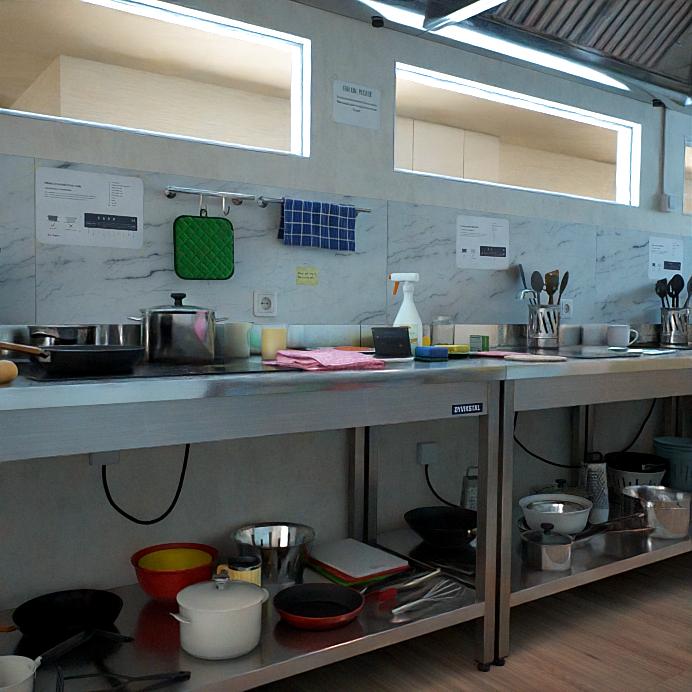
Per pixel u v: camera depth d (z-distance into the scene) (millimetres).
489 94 3020
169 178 2210
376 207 2651
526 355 2367
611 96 3396
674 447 3379
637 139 3547
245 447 2404
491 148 6263
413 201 2758
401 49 2695
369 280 2648
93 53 4379
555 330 2979
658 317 3668
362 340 2613
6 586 2009
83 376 1516
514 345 3056
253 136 5146
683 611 2528
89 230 2082
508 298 3057
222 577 1774
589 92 3306
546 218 3181
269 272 2416
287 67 4591
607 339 3262
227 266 2239
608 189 7408
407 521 2550
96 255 2098
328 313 2554
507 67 3007
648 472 3194
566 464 3329
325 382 1714
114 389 1435
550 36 2905
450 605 2034
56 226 2031
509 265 3051
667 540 2643
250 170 2370
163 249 2209
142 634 1831
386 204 2676
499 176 6529
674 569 2945
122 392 1444
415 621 1927
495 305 3015
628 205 3503
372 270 2653
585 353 2623
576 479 3266
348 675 2057
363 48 2599
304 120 2513
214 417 1580
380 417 1835
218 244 2220
